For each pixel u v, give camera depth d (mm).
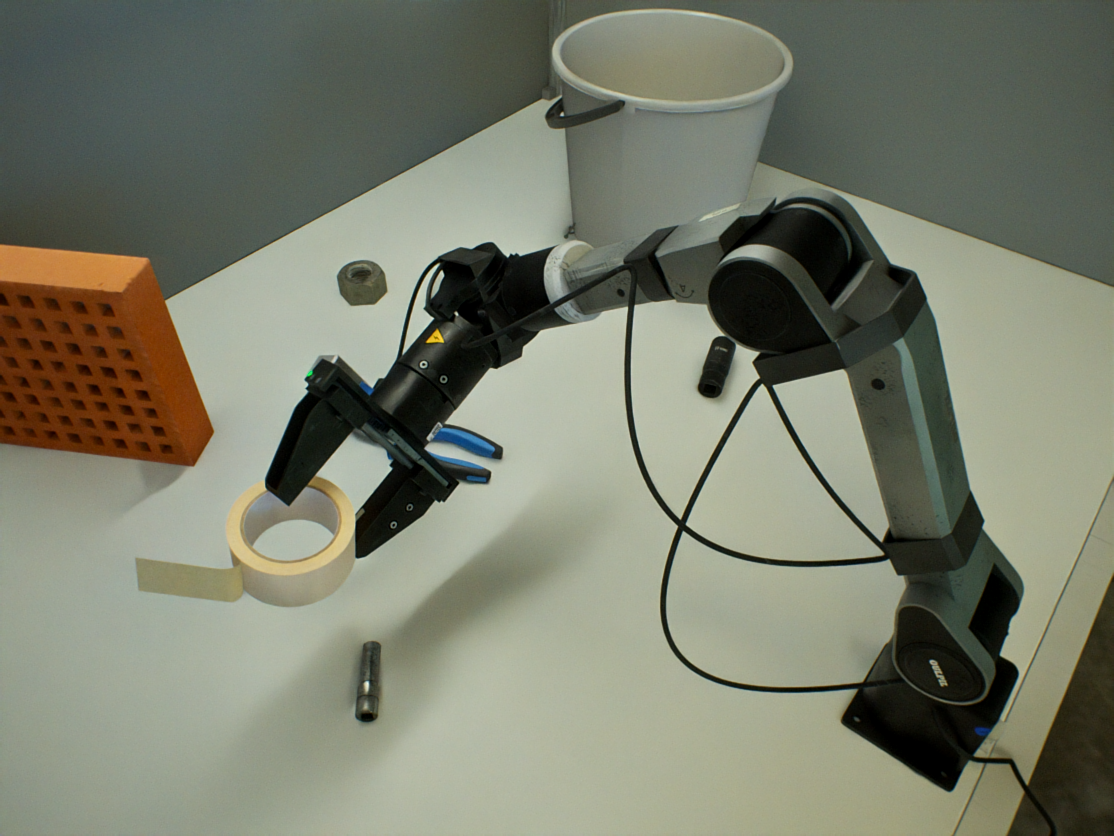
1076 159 1041
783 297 470
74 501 834
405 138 1265
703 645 725
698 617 744
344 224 1189
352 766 650
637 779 644
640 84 1155
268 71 1036
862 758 656
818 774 647
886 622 741
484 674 705
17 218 882
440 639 728
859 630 736
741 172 1018
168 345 796
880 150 1190
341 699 689
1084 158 1035
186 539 802
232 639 727
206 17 945
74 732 668
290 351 995
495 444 871
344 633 732
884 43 1108
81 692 692
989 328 1031
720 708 685
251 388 950
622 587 766
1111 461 877
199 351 995
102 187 938
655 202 1012
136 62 907
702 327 1030
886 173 1202
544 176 1285
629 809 628
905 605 555
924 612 548
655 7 1287
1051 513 828
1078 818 1412
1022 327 1033
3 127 833
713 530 812
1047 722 680
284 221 1157
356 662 712
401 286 1086
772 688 597
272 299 1066
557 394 945
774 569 781
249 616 743
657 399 940
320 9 1054
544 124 1406
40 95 847
